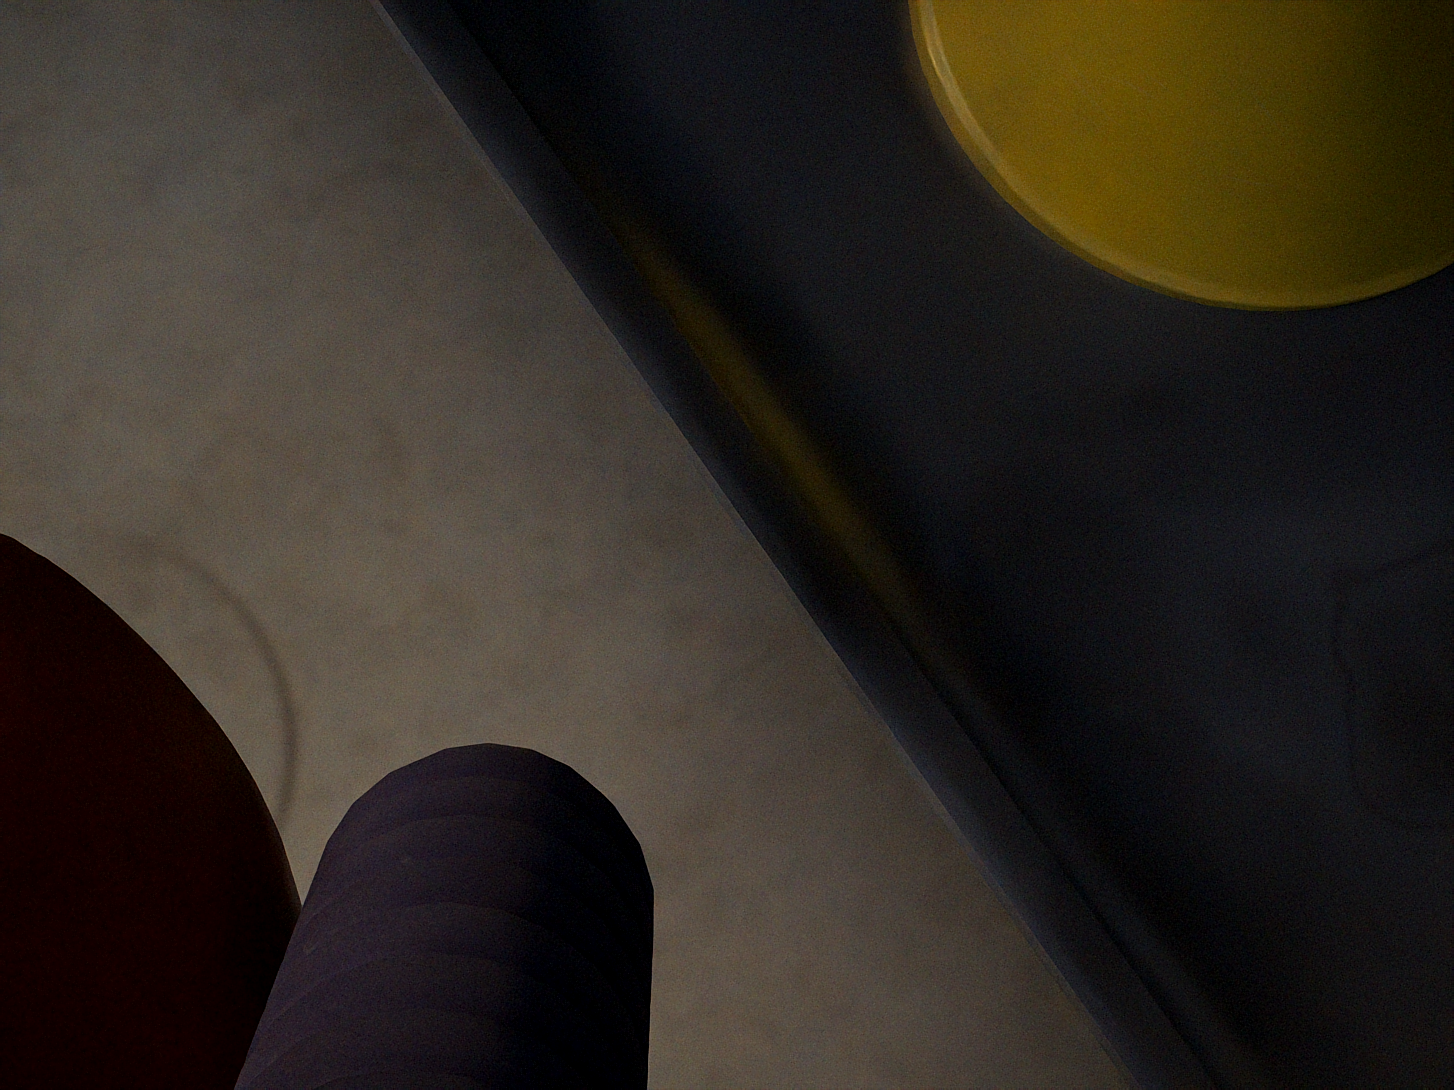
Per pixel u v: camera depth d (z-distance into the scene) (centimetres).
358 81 35.3
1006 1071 32.4
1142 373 34.4
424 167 35.0
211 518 33.6
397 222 34.8
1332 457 34.3
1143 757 33.1
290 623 33.3
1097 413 34.3
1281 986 32.5
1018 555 33.7
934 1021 32.5
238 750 32.9
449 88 32.9
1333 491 34.2
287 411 34.1
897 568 33.5
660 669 33.5
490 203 34.9
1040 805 32.7
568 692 33.3
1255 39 32.7
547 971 12.4
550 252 32.6
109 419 33.9
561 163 32.8
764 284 34.5
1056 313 34.6
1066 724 33.2
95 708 14.9
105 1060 14.2
